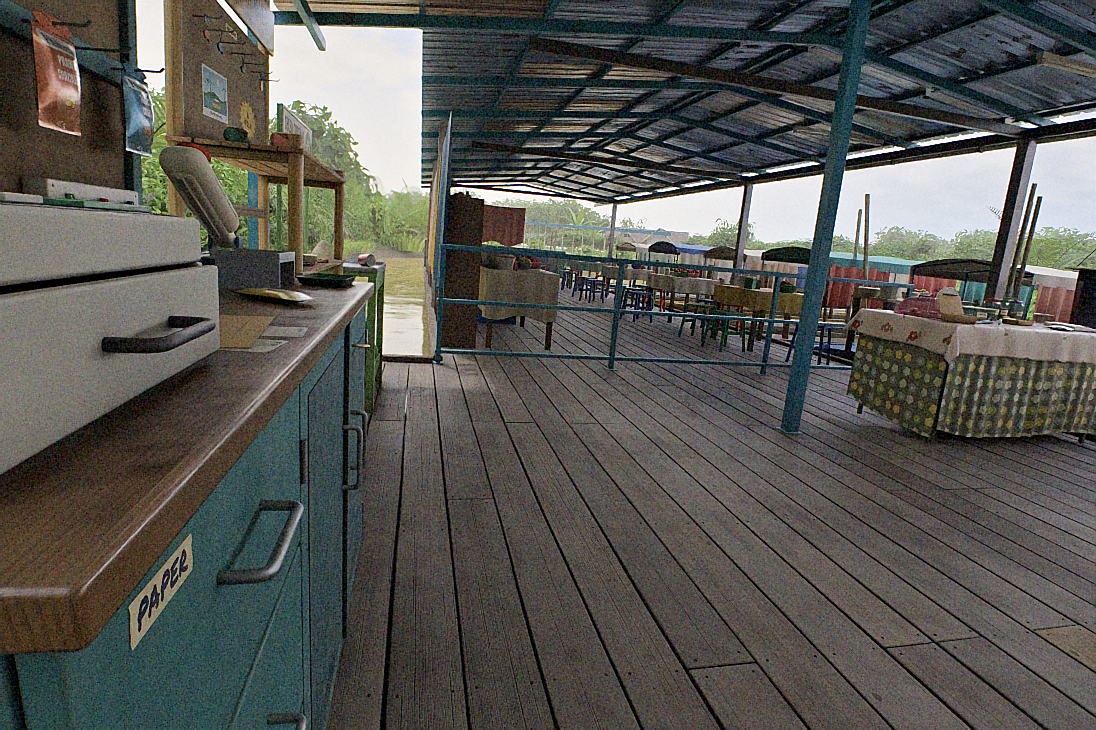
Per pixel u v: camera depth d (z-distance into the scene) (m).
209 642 0.405
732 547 2.064
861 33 3.089
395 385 3.887
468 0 3.895
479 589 1.688
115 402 0.369
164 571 0.325
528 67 5.547
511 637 1.492
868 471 2.977
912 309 3.766
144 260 0.433
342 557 1.221
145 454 0.328
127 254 0.407
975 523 2.427
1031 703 1.379
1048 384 3.610
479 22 4.050
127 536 0.245
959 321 3.463
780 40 4.537
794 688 1.387
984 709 1.351
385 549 1.857
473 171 14.726
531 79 5.709
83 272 0.354
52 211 0.321
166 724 0.332
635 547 2.008
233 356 0.585
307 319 0.858
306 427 0.758
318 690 0.917
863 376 4.049
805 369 3.474
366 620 1.506
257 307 0.936
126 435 0.353
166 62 1.514
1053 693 1.418
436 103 6.921
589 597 1.697
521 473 2.578
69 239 0.336
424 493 2.291
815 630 1.618
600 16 4.285
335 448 1.038
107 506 0.266
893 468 3.052
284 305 0.986
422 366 4.521
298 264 1.697
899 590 1.860
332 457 1.003
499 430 3.139
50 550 0.227
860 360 4.098
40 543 0.231
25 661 0.224
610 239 17.364
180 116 1.555
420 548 1.882
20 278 0.295
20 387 0.276
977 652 1.565
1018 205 5.446
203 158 1.108
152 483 0.293
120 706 0.276
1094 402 3.727
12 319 0.269
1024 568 2.063
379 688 1.282
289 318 0.853
